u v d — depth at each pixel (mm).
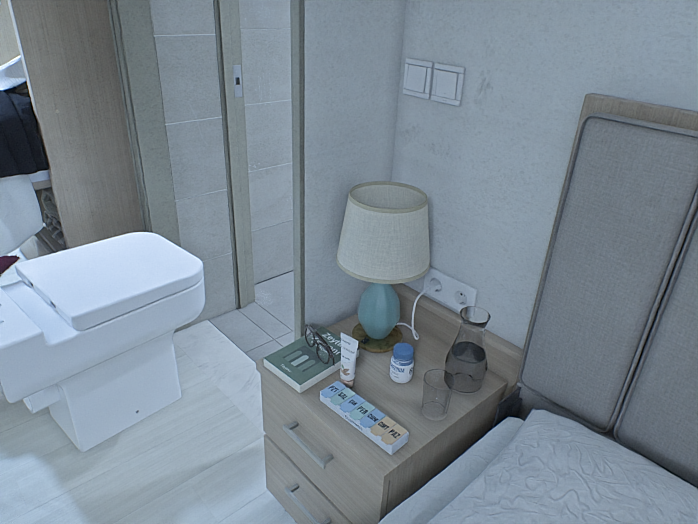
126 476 1641
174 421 1850
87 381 1637
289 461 1339
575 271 964
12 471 1638
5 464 1659
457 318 1337
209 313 2395
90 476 1635
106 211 2028
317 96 1131
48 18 1670
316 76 1109
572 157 924
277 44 2266
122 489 1599
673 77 853
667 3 829
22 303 1585
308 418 1189
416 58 1223
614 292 920
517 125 1082
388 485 1054
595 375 996
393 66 1248
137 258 1759
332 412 1151
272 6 2183
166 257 1779
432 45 1180
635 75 893
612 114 872
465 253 1285
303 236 1260
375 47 1188
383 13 1167
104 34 1794
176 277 1663
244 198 2283
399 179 1378
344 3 1087
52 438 1759
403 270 1186
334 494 1203
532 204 1110
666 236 836
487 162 1162
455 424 1149
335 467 1161
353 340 1160
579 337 998
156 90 1855
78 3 1709
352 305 1491
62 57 1736
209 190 2154
